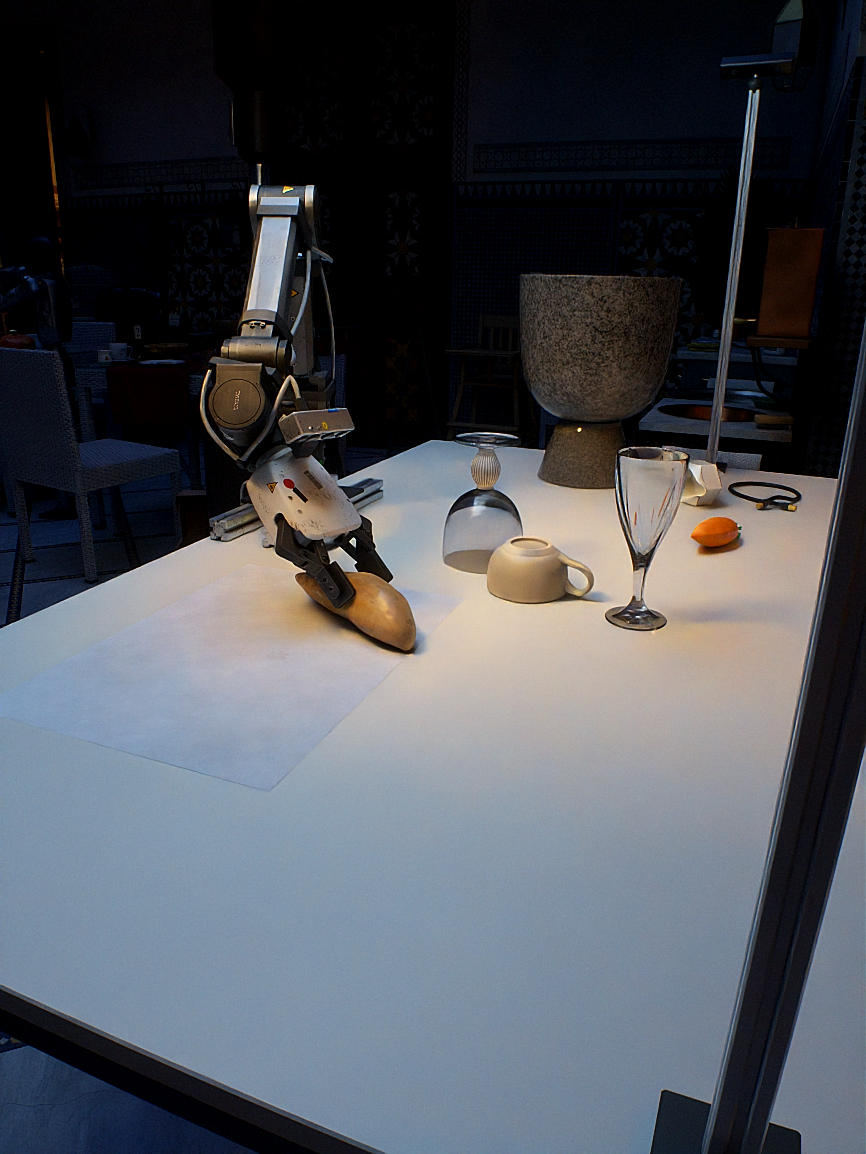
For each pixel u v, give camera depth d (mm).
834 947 457
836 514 228
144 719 686
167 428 6412
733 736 677
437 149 5001
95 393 4851
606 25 4457
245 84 2392
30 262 5942
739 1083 298
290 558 833
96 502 3817
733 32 4249
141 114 5657
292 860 524
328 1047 394
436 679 766
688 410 2394
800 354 2352
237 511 1190
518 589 943
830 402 2303
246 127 2447
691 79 4393
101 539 3732
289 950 452
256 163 2506
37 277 4000
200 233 5777
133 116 5684
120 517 3761
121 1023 403
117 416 3599
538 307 1379
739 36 4245
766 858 280
